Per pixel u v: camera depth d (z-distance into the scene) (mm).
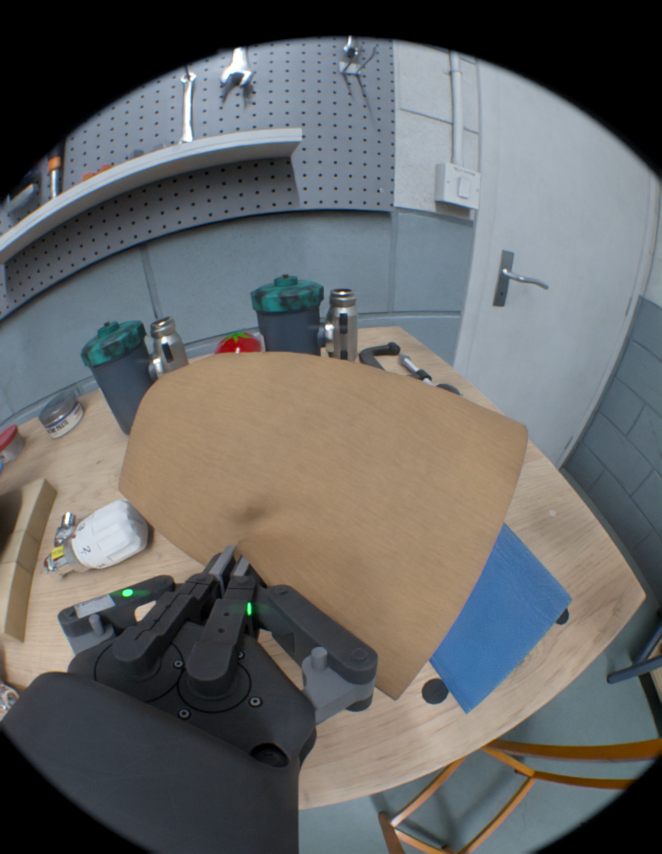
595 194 347
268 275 433
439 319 593
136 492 195
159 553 213
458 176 326
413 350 474
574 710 597
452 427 184
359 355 430
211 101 148
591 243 479
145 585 103
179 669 65
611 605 163
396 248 457
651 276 565
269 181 295
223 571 128
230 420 175
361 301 520
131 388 276
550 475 272
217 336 486
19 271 195
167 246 332
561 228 446
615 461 1098
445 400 194
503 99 177
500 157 309
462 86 168
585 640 149
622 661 666
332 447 178
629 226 413
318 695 69
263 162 267
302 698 63
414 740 123
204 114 165
